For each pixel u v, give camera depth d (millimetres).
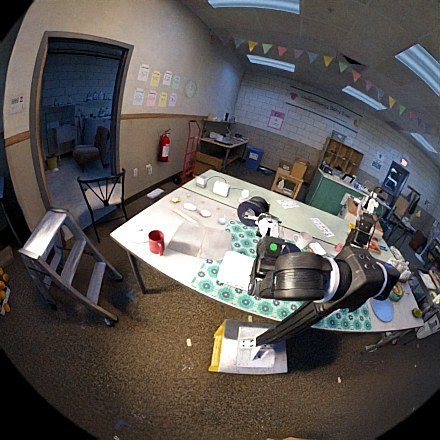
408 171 3413
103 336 588
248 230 1070
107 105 3235
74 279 826
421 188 3342
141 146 1882
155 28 1020
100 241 1316
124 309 870
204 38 1834
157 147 2214
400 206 2819
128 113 1438
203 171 3270
